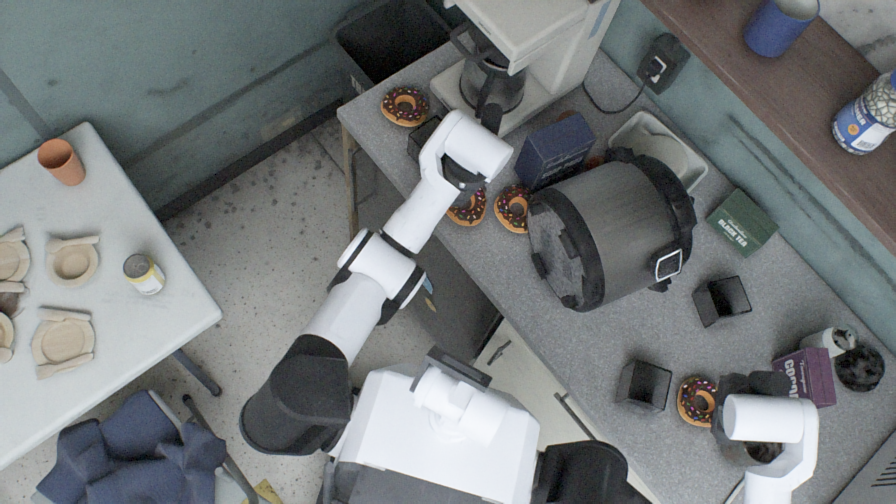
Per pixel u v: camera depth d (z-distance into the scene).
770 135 1.434
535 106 1.565
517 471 0.938
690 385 1.381
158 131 1.963
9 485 2.021
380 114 1.569
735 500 1.347
